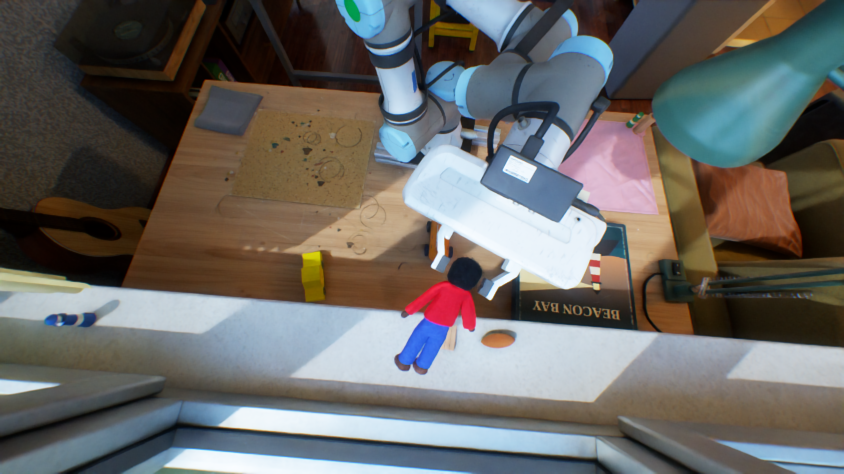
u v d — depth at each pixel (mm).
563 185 195
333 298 671
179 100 1136
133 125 1361
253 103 827
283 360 418
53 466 228
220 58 1416
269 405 360
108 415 289
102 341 421
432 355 310
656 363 427
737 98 289
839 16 229
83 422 268
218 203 740
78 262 909
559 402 408
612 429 378
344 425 351
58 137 1089
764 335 749
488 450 346
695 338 439
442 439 349
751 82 280
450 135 677
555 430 357
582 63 263
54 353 415
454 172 285
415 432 351
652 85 1701
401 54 412
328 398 404
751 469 235
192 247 702
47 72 1043
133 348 419
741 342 439
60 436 239
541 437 352
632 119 816
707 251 883
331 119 825
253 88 857
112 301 439
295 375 412
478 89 333
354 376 413
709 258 876
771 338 734
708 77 308
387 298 673
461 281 275
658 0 1426
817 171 1055
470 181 283
